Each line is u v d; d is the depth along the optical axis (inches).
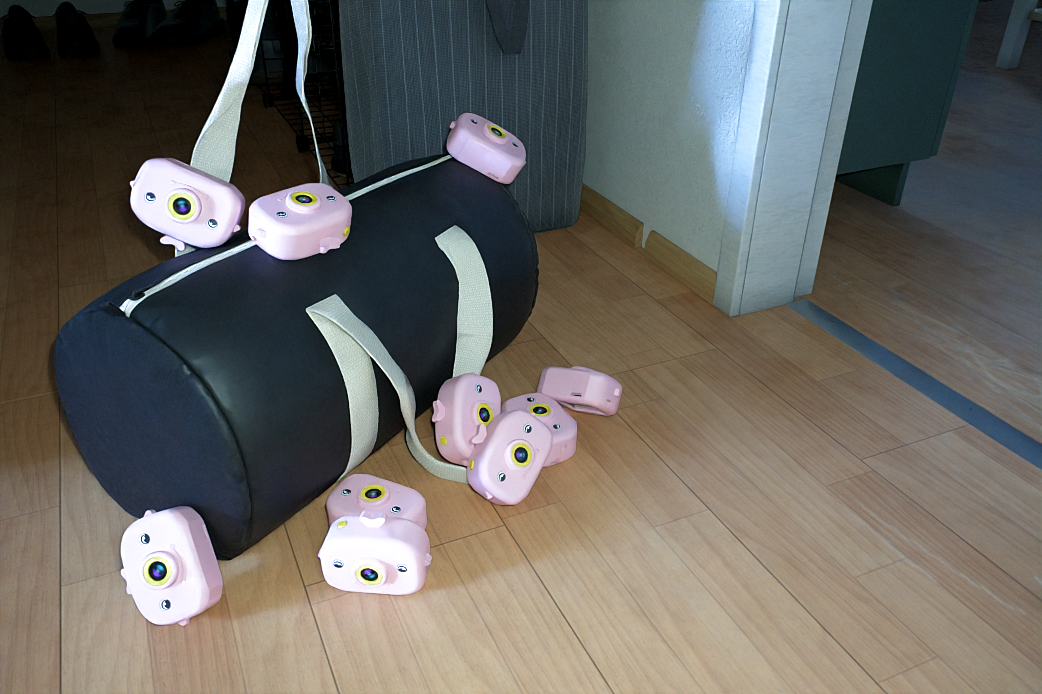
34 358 42.70
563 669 27.00
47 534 32.10
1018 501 33.97
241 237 31.88
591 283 50.15
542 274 51.14
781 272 46.62
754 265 45.54
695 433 37.64
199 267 29.30
